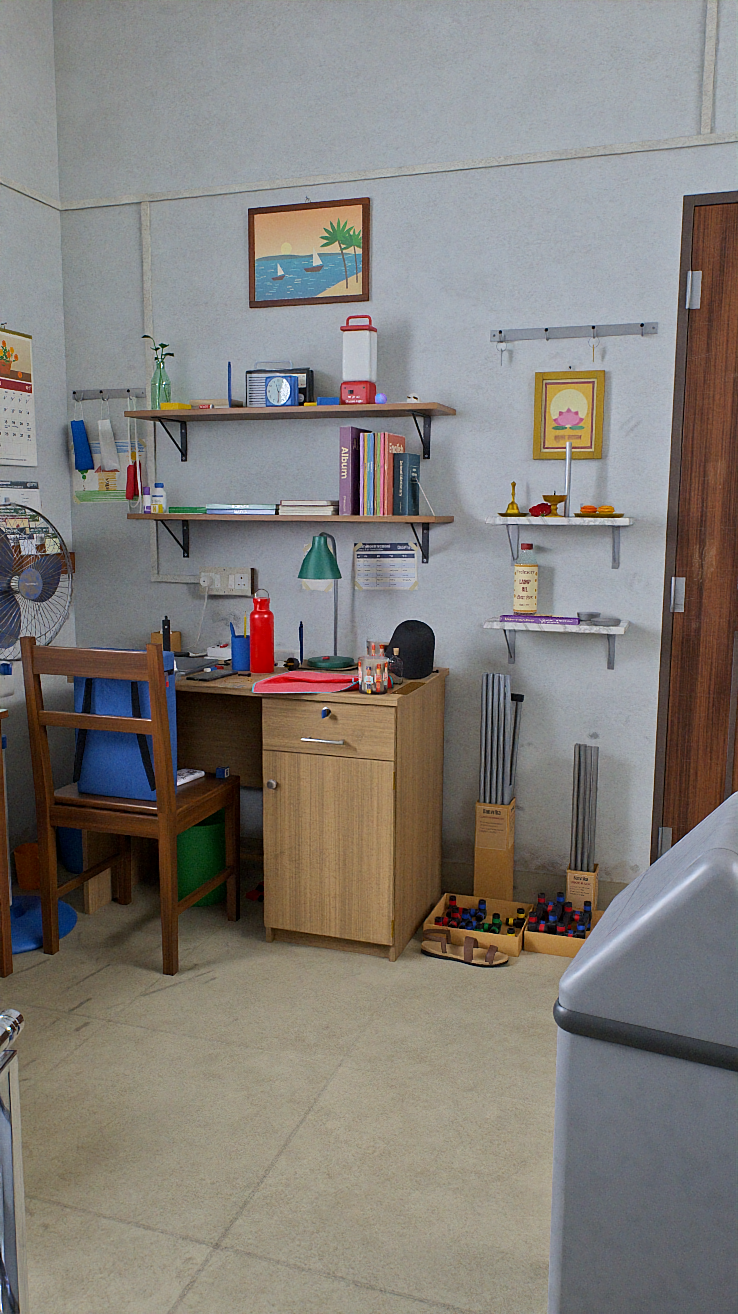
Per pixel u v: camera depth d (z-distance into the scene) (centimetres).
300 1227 177.1
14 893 328.7
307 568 303.1
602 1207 128.0
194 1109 211.6
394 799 272.9
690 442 287.6
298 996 260.8
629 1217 126.5
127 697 273.0
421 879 303.1
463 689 319.2
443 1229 176.9
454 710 321.1
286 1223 178.1
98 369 345.1
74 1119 207.9
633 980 122.3
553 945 285.4
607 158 284.2
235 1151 197.9
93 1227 176.8
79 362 347.1
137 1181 188.9
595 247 288.5
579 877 304.3
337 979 270.3
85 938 294.9
